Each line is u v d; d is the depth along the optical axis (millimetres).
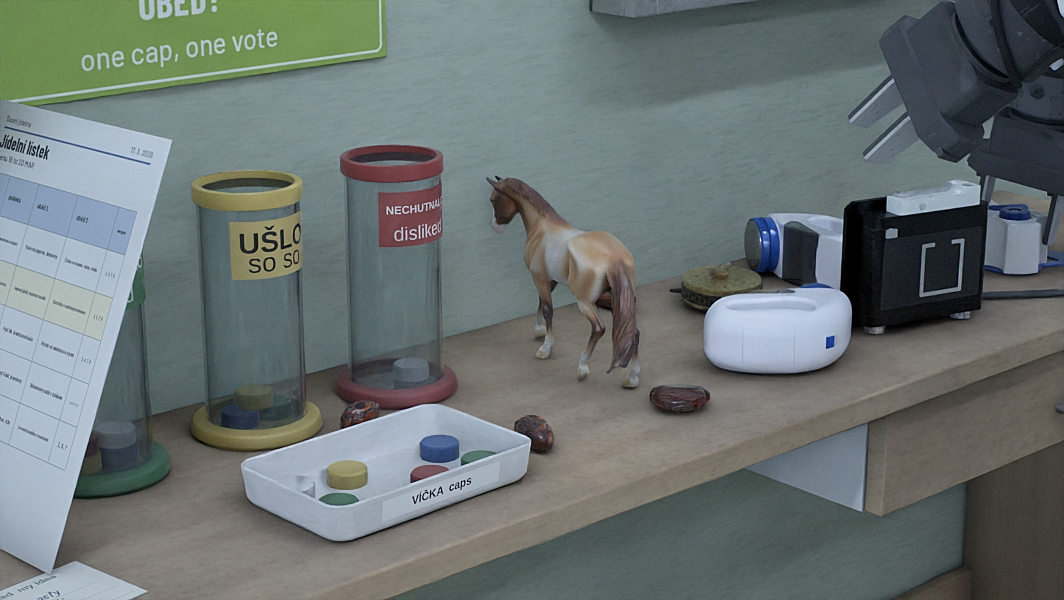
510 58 1754
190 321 1581
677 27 1892
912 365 1692
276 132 1599
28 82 1433
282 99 1596
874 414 1628
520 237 1810
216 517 1370
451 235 1752
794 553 2203
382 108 1668
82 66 1460
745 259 2021
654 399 1574
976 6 1400
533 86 1781
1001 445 1788
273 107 1591
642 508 2009
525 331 1784
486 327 1795
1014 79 1402
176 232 1554
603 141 1857
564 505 1395
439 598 1839
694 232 1973
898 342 1754
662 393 1570
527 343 1750
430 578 1320
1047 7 1333
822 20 2037
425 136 1707
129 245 1285
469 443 1484
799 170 2064
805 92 2044
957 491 2404
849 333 1696
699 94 1934
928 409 1696
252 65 1562
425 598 1827
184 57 1518
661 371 1676
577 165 1840
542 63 1782
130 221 1289
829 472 1717
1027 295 1885
